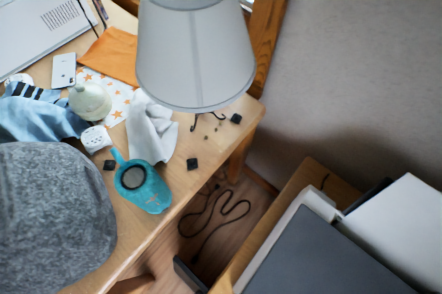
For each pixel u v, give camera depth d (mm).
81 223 386
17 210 320
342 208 653
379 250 505
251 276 469
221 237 1200
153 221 522
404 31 372
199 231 1203
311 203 536
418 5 339
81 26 762
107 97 603
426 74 393
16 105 507
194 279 805
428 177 535
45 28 685
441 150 469
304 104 640
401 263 488
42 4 645
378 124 526
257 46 581
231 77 402
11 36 633
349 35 432
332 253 469
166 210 533
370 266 460
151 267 1132
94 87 580
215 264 1144
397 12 361
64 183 399
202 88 391
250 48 435
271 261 460
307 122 685
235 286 533
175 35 330
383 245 494
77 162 451
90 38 776
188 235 1200
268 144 941
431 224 418
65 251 373
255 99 680
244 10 732
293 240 478
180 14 310
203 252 1167
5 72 672
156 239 1188
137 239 505
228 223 1231
